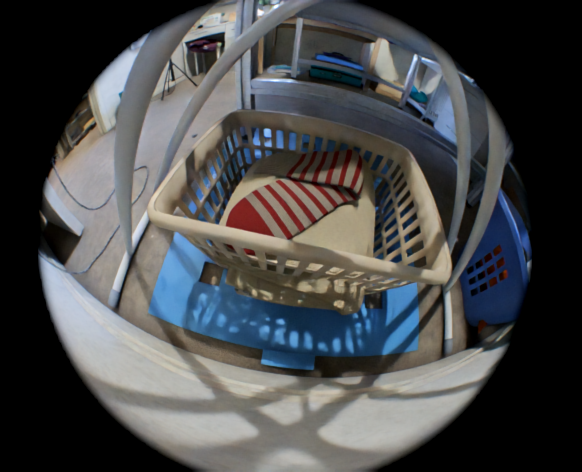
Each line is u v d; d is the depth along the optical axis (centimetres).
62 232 31.2
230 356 26.0
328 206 26.0
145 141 57.4
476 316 25.2
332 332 28.9
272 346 27.2
